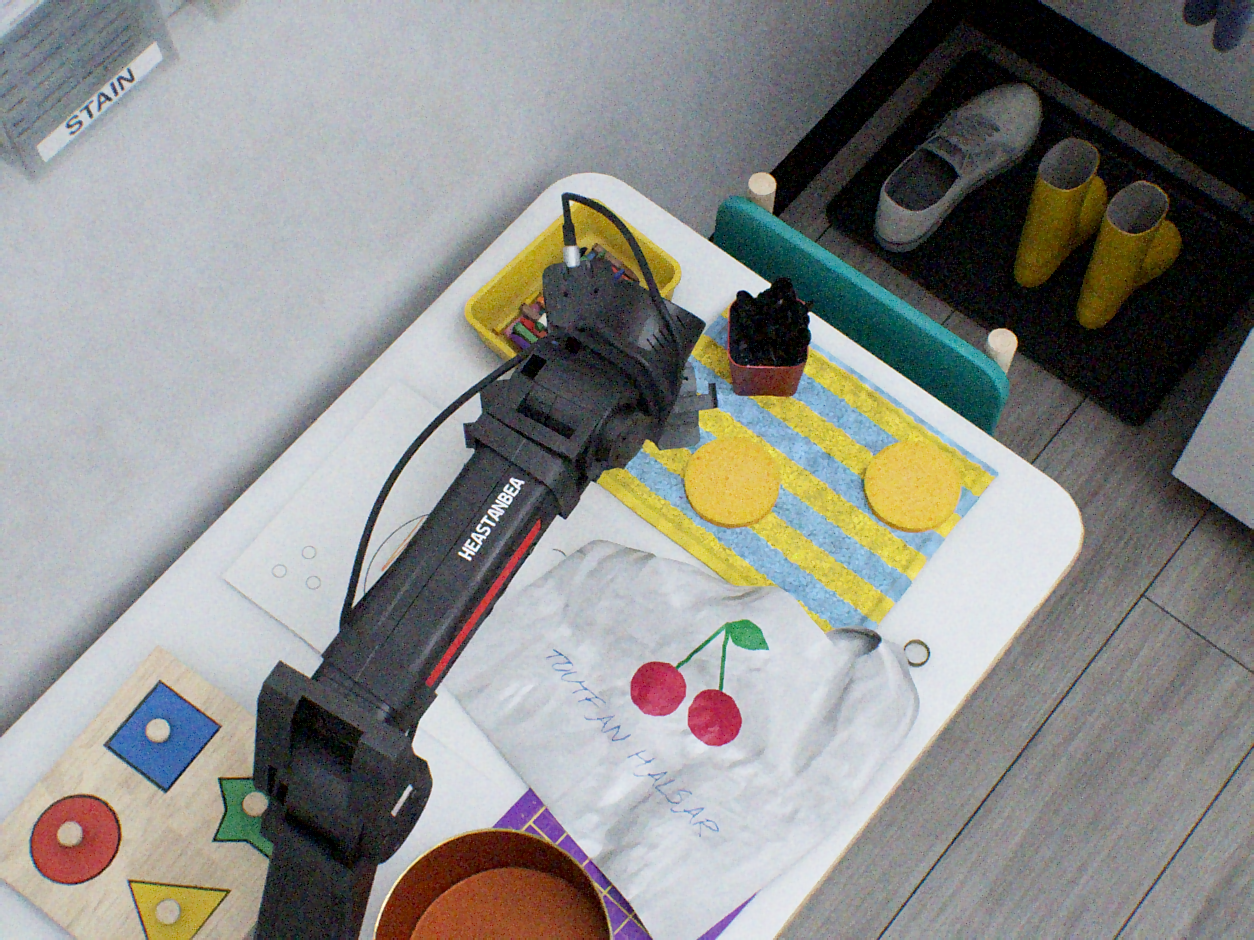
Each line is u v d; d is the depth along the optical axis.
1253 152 2.183
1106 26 2.199
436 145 1.486
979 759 1.960
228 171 1.276
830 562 1.495
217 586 1.504
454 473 1.539
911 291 2.198
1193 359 2.123
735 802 1.411
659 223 1.637
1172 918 1.887
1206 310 2.173
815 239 2.231
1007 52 2.338
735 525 1.504
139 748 1.433
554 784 1.418
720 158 2.000
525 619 1.478
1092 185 2.209
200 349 1.385
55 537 1.379
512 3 1.449
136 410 1.364
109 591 1.494
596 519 1.520
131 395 1.347
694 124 1.886
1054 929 1.885
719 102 1.904
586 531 1.516
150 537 1.495
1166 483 2.087
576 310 1.245
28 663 1.458
